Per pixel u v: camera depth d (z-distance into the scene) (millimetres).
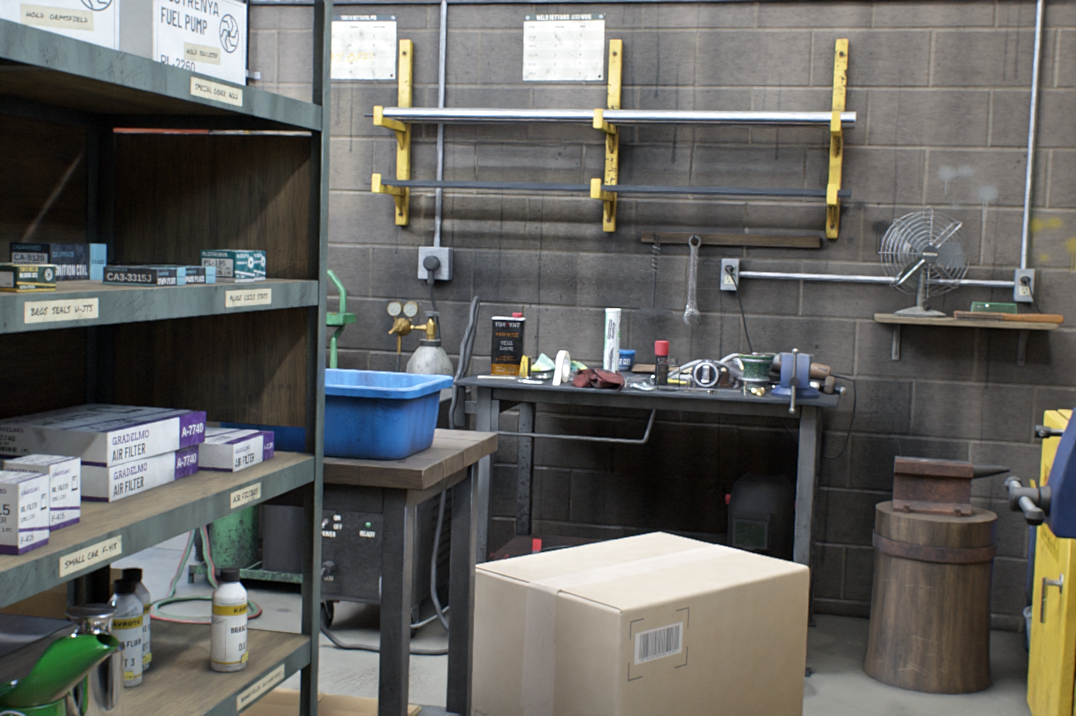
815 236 4941
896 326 4915
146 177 2771
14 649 2665
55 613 3121
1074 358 4793
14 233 2536
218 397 2769
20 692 1952
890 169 4888
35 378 2624
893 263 4911
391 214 5321
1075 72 4728
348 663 4285
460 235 5265
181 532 2171
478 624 3367
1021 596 4889
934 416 4914
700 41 5008
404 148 5249
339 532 4511
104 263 2348
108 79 1898
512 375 4676
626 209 5113
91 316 1885
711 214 5042
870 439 4970
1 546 1810
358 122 5325
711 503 5117
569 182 5154
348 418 2798
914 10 4833
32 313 1751
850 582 5021
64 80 2178
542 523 5271
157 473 2327
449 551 4840
